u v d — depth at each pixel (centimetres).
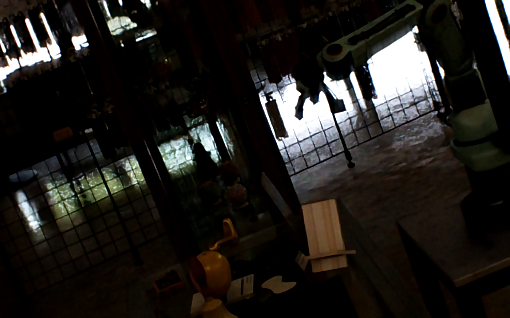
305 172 622.8
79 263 618.1
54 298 578.3
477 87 227.2
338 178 592.2
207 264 225.8
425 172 552.0
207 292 219.4
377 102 703.7
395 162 582.7
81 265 613.4
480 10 215.2
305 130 703.9
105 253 617.8
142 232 629.1
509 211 229.9
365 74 594.7
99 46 300.0
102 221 679.1
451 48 216.7
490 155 222.7
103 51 300.5
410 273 448.3
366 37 199.9
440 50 215.5
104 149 562.0
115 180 760.8
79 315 541.5
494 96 220.3
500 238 228.1
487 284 219.0
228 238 260.6
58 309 560.4
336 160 622.7
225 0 565.4
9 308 589.7
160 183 310.8
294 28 577.0
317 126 702.4
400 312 202.2
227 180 355.9
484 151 223.7
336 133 672.4
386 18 202.8
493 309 395.0
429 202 512.7
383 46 203.4
